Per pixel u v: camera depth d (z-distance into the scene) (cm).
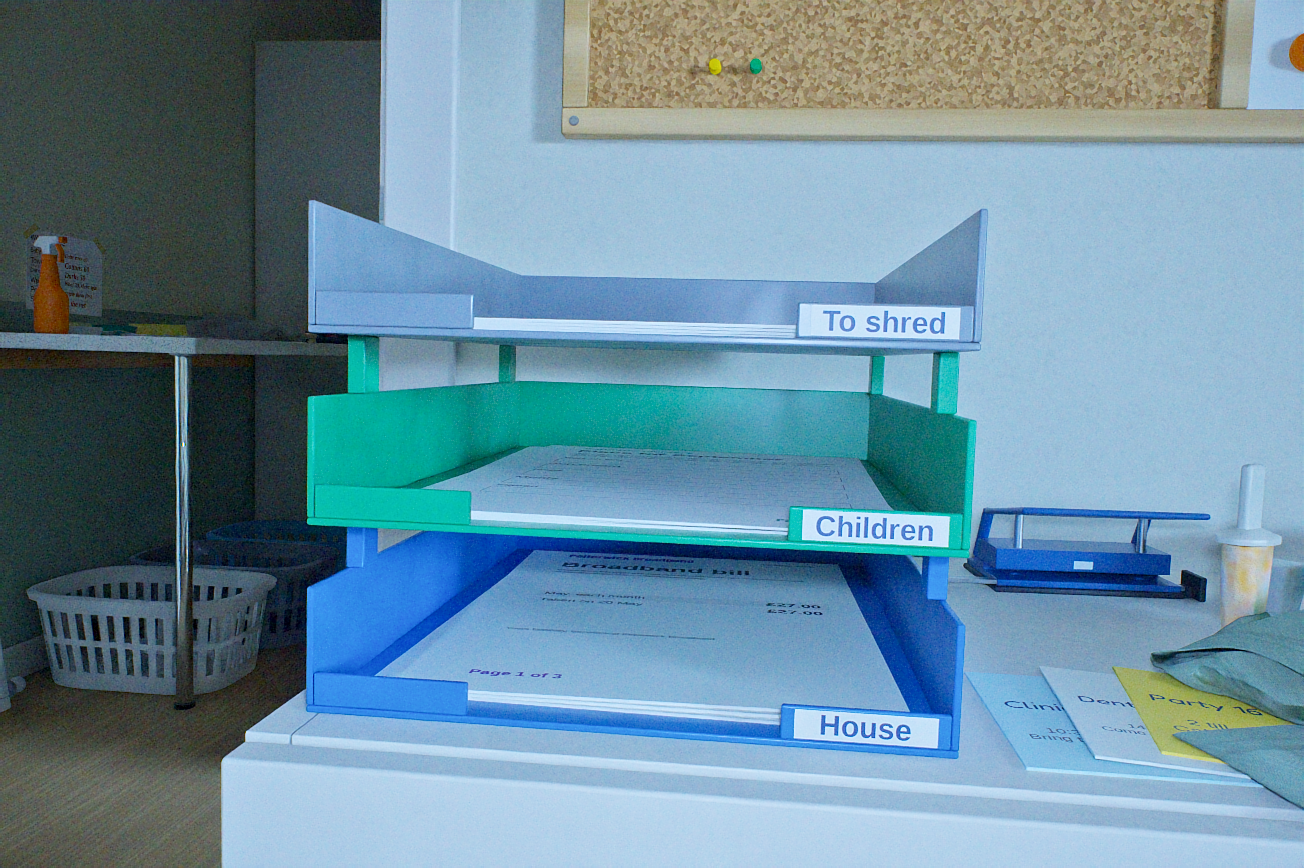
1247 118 69.3
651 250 76.7
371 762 34.8
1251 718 40.6
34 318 243.8
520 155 77.3
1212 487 73.2
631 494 45.2
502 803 33.7
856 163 74.5
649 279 68.8
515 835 33.8
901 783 34.2
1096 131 70.5
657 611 53.5
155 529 316.4
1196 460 73.2
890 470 55.6
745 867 32.9
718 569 64.7
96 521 287.9
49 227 264.6
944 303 40.9
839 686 41.9
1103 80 70.8
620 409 69.7
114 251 291.4
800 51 73.0
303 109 362.3
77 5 272.0
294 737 36.6
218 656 250.9
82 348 235.3
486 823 33.9
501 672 42.4
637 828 33.3
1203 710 41.2
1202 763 35.7
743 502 43.7
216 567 283.9
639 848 33.3
